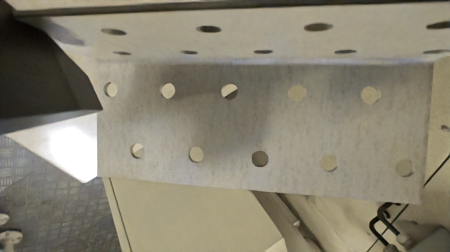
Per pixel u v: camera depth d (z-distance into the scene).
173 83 0.083
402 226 0.536
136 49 0.070
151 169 0.086
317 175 0.077
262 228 0.450
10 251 1.382
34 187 1.336
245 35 0.053
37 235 1.564
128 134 0.087
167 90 0.209
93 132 0.200
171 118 0.084
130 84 0.086
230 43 0.060
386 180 0.073
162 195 0.540
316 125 0.076
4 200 1.297
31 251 1.627
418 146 0.071
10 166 1.198
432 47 0.057
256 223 0.458
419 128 0.071
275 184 0.079
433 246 0.407
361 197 0.075
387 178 0.073
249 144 0.080
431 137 0.347
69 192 1.474
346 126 0.075
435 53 0.063
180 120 0.083
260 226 0.453
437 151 0.351
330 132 0.075
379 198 0.074
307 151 0.077
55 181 1.377
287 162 0.078
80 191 1.510
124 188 0.575
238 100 0.080
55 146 0.192
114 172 0.089
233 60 0.079
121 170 0.088
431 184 0.394
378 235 0.540
